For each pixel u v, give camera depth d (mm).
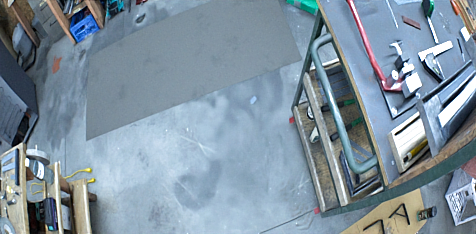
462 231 1020
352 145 922
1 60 872
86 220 885
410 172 409
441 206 1162
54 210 645
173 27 1764
